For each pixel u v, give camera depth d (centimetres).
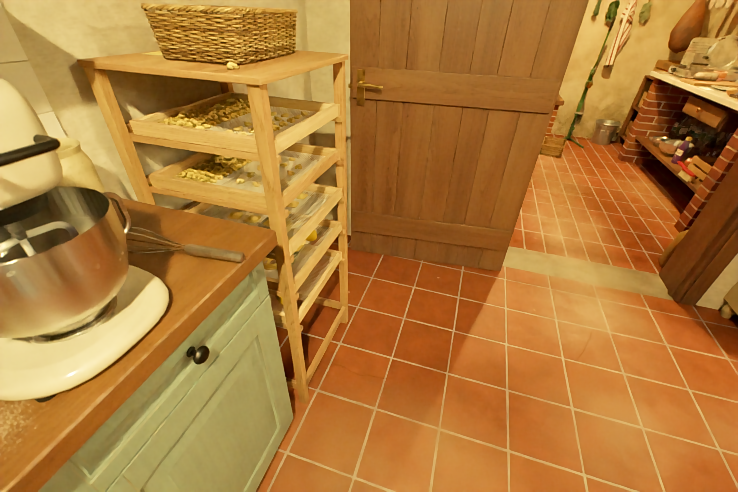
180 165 104.2
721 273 178.8
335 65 104.7
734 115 233.1
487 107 157.6
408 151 178.3
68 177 68.6
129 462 54.4
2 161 30.7
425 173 183.4
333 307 169.2
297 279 106.7
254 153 81.0
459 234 198.7
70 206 49.8
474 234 196.8
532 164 169.7
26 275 35.4
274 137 80.1
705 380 152.0
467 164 176.1
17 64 68.8
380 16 147.0
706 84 269.6
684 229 252.5
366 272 205.7
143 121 86.8
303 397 133.8
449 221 197.0
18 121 33.8
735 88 237.7
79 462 46.6
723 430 133.5
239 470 90.5
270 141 75.4
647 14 366.5
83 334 46.1
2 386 40.2
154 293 53.4
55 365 42.2
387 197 196.0
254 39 79.2
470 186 182.5
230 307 72.0
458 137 169.3
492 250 202.4
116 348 45.7
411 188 189.9
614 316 182.7
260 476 104.3
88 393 43.0
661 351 164.4
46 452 37.5
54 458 38.4
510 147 167.5
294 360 120.7
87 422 41.4
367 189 195.6
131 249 68.0
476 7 138.8
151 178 96.3
